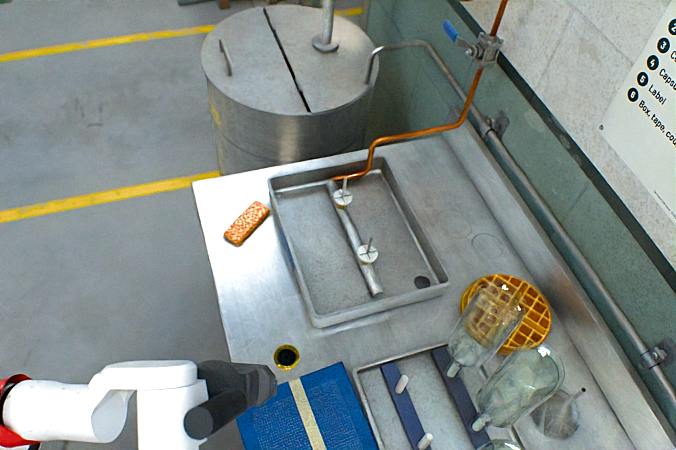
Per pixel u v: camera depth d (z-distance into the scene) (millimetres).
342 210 1208
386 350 1049
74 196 2294
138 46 2943
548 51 1031
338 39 1582
